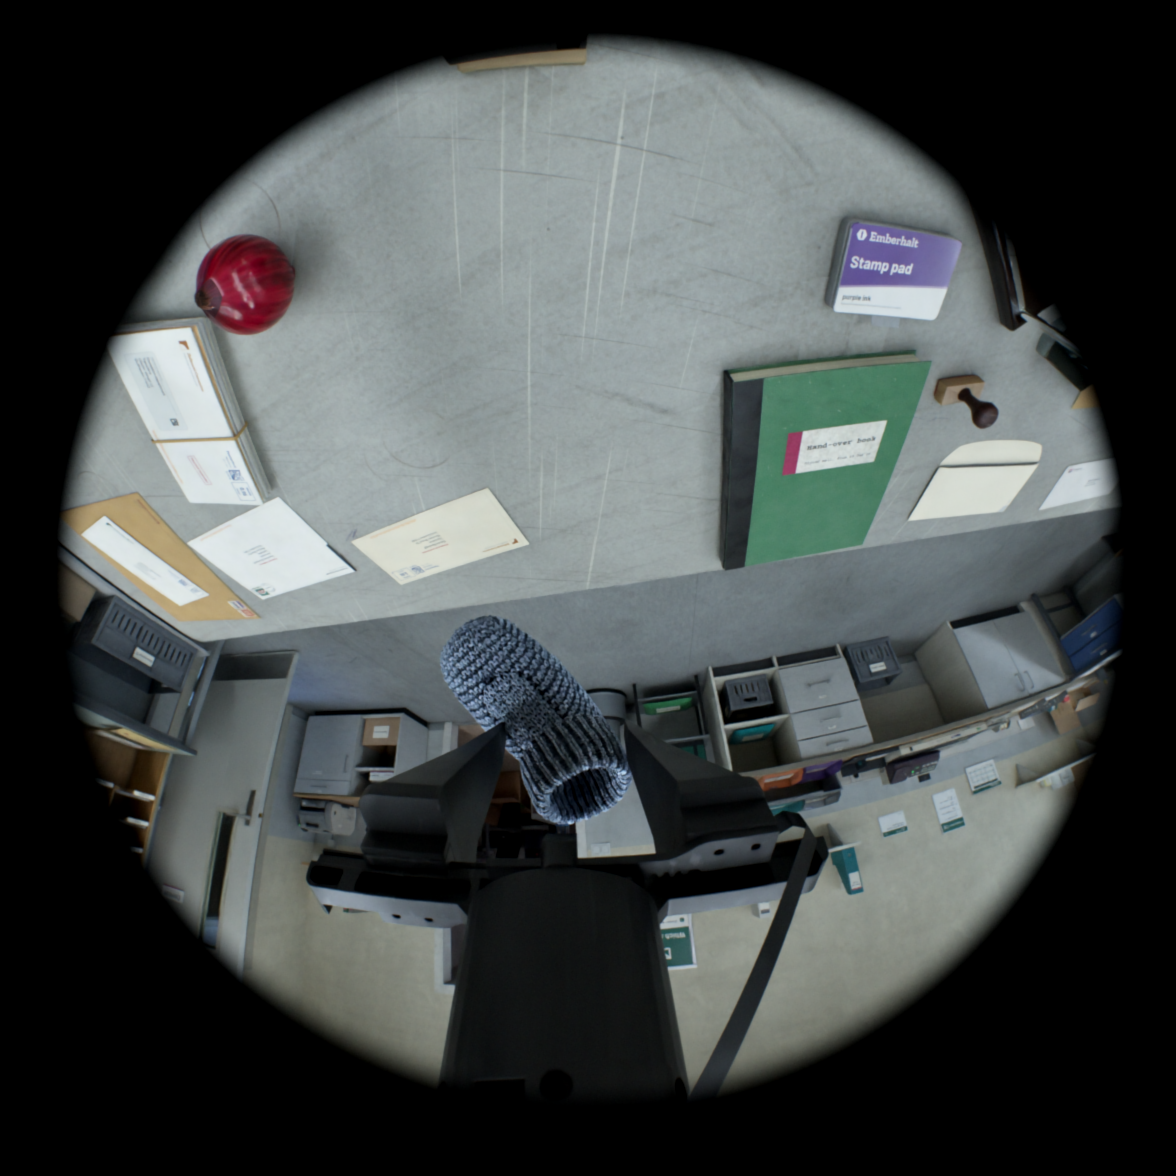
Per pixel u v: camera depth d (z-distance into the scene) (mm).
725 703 3010
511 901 92
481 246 279
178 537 487
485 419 411
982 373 368
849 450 433
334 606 658
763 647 2762
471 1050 58
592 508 524
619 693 3136
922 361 340
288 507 473
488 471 465
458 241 274
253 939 2099
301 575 582
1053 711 2497
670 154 232
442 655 205
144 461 379
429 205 249
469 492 487
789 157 228
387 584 619
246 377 332
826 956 2131
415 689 2959
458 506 502
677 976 2244
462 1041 61
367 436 410
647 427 433
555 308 326
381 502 486
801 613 2423
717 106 203
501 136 216
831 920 2265
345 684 2858
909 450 464
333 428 396
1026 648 2459
